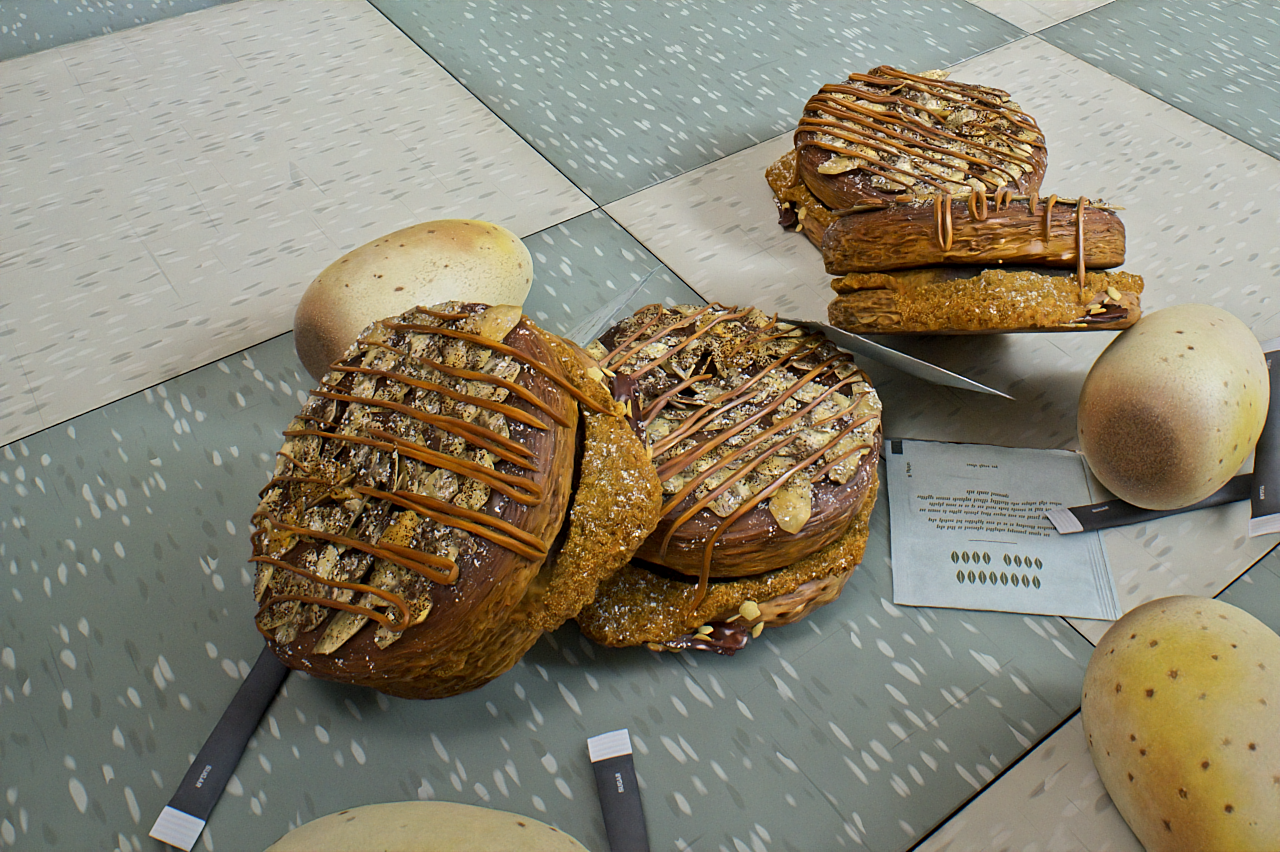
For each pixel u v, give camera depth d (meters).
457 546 0.353
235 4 0.787
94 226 0.595
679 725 0.391
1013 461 0.483
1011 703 0.400
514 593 0.356
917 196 0.489
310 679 0.401
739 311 0.481
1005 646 0.417
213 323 0.540
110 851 0.355
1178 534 0.458
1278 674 0.341
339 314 0.467
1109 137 0.682
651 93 0.709
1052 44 0.769
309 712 0.392
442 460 0.371
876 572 0.441
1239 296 0.572
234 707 0.385
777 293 0.566
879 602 0.430
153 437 0.485
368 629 0.356
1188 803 0.329
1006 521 0.458
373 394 0.409
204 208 0.609
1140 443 0.428
